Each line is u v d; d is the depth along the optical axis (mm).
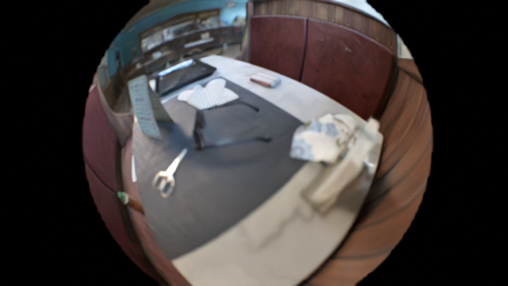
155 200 187
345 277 53
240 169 242
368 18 229
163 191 202
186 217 176
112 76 1954
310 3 428
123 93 2819
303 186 219
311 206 193
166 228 155
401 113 211
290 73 857
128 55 3167
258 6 680
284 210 192
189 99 371
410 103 142
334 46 509
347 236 161
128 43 2600
